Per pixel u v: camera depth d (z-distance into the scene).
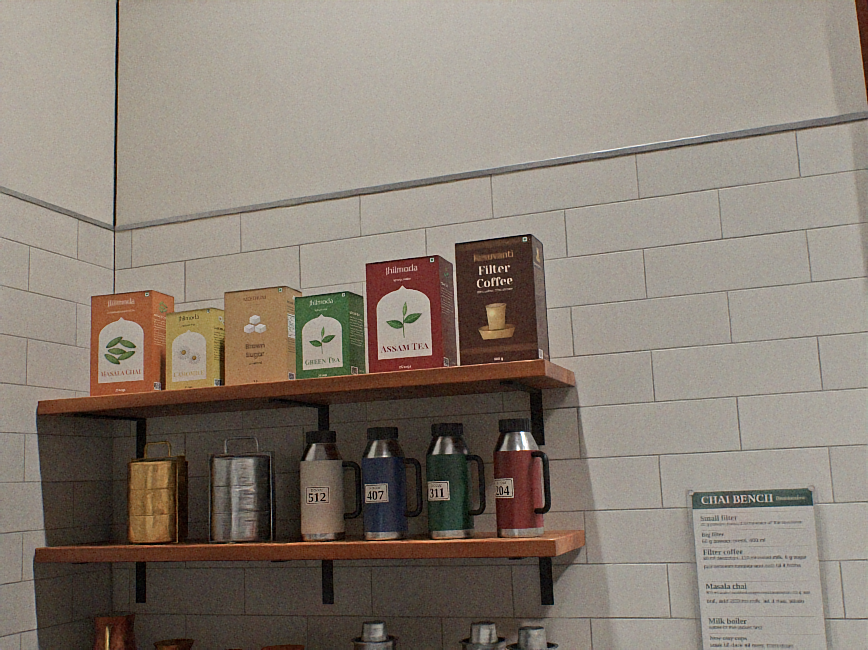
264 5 2.277
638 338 1.866
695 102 1.894
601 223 1.921
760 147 1.833
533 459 1.707
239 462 1.893
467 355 1.782
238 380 1.946
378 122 2.130
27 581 1.964
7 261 1.994
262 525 1.895
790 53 1.843
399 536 1.773
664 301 1.858
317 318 1.888
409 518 1.978
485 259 1.795
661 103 1.917
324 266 2.122
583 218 1.935
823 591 1.695
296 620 2.034
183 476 2.002
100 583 2.170
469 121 2.055
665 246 1.871
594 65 1.975
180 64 2.339
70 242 2.181
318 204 2.148
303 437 2.085
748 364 1.789
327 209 2.139
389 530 1.767
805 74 1.828
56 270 2.129
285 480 2.086
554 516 1.876
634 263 1.887
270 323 1.942
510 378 1.685
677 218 1.870
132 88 2.380
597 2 1.991
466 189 2.030
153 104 2.351
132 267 2.301
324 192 2.154
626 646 1.798
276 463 2.099
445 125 2.073
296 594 2.042
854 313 1.738
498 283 1.779
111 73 2.385
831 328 1.748
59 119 2.191
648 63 1.937
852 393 1.721
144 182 2.329
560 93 1.993
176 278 2.253
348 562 2.011
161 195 2.306
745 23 1.880
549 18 2.023
